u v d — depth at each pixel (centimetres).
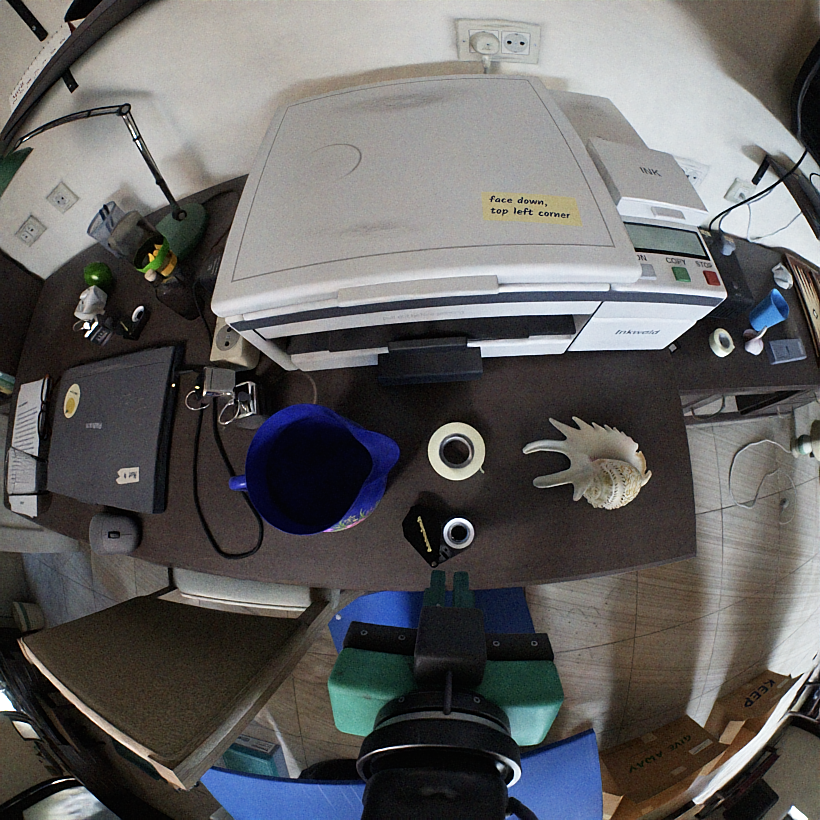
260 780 23.7
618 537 29.5
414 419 35.0
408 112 26.1
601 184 21.4
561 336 30.4
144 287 46.1
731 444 94.4
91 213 47.1
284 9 20.8
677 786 39.7
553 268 20.2
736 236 57.0
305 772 77.7
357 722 12.5
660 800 36.8
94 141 30.4
